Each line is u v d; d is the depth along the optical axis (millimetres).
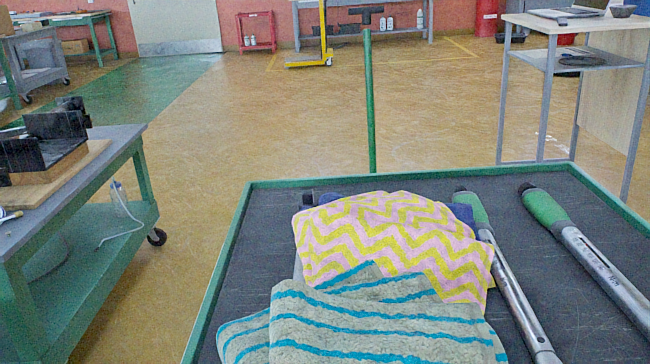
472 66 5937
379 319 365
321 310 360
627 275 465
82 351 1844
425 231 455
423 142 3648
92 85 6455
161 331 1917
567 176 673
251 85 5811
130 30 8218
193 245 2503
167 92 5769
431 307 382
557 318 418
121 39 8277
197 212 2843
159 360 1773
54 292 1793
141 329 1935
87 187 1807
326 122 4267
